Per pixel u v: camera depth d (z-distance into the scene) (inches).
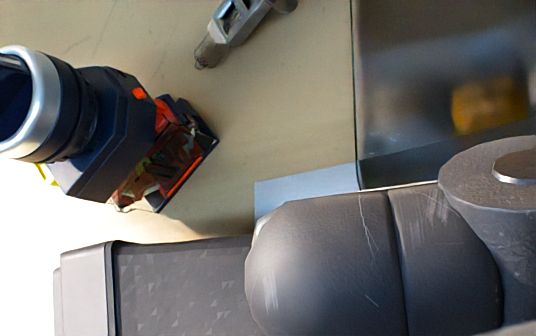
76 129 9.42
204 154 11.02
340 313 3.68
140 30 12.04
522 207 3.50
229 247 8.43
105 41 12.37
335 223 3.76
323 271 3.68
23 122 9.01
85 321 8.96
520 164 3.83
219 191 10.90
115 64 12.20
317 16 10.51
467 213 3.65
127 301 8.81
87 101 9.54
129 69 12.04
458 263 3.62
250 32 10.65
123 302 8.82
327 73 10.31
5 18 13.63
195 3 11.58
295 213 3.88
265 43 10.86
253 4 10.34
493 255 3.63
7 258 12.78
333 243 3.71
